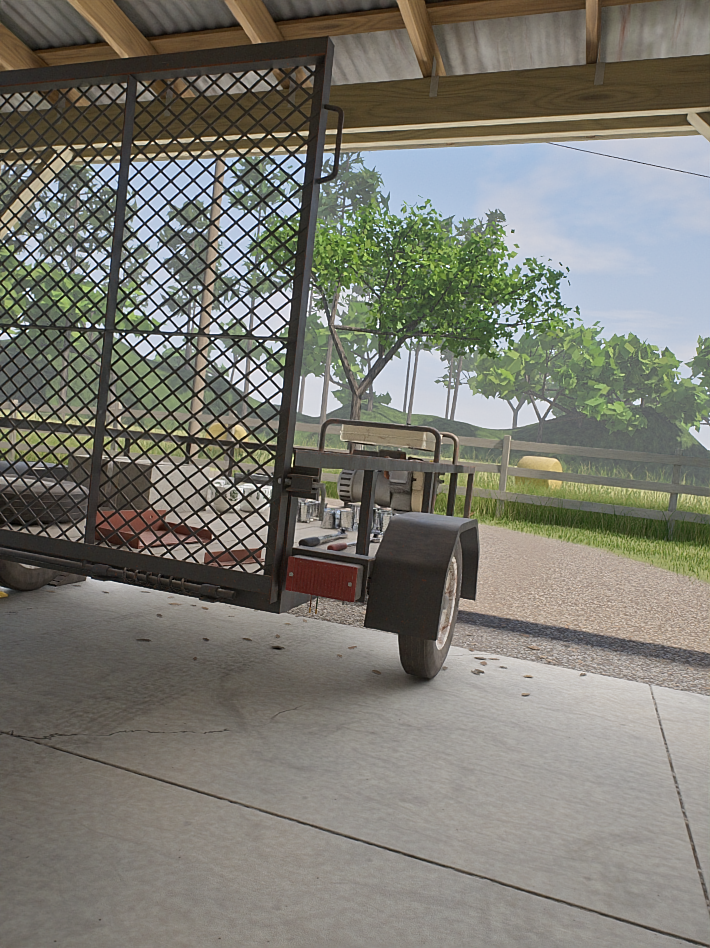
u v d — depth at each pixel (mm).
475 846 1366
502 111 2608
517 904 1198
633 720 2185
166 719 1815
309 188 1508
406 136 2865
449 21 2599
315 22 2703
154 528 2216
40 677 2016
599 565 5991
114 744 1640
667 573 5953
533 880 1273
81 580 3289
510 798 1581
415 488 3330
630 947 1118
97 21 2669
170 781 1495
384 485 3444
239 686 2115
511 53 2772
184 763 1583
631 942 1131
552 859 1349
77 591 3092
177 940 1027
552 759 1821
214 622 2817
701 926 1191
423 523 2249
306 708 1994
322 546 2328
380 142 2908
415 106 2721
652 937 1149
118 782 1467
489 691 2318
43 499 2104
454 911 1161
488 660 2688
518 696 2298
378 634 2902
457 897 1200
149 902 1104
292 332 1520
